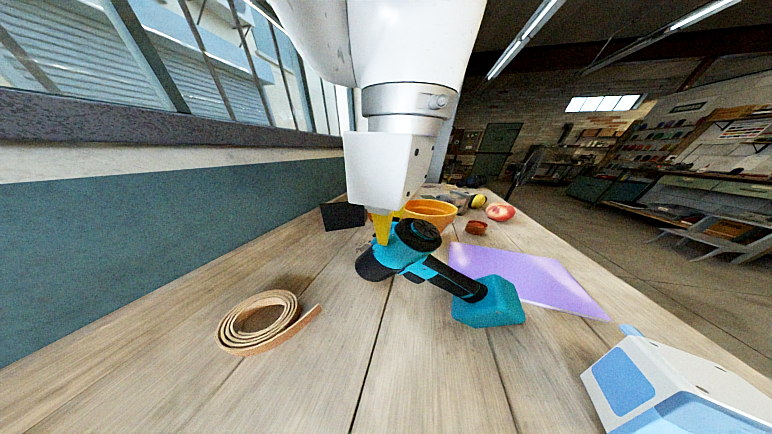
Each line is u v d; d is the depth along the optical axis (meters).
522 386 0.182
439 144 1.249
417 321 0.249
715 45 2.239
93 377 0.177
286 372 0.190
